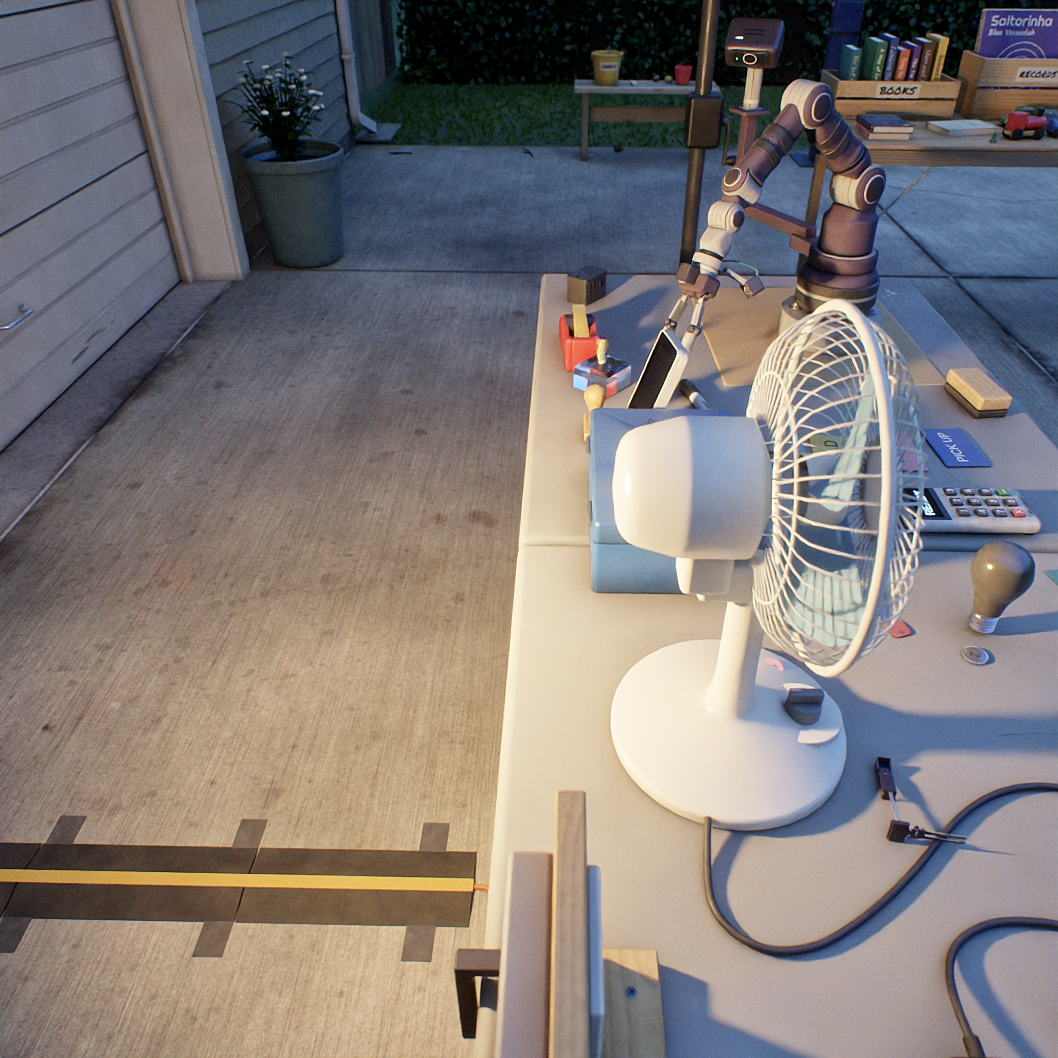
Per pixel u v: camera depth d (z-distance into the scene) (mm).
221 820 1542
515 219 4480
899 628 883
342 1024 1262
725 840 685
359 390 2903
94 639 1918
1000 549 826
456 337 3260
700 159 2130
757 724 735
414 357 3115
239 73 3749
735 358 1411
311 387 2919
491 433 2671
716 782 703
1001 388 1255
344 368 3039
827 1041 564
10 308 2577
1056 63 2883
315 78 4869
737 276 1244
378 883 1432
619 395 1304
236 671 1840
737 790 698
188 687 1802
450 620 1974
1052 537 1015
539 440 1194
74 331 2921
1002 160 2685
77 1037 1246
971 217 4544
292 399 2848
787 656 853
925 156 2682
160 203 3512
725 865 667
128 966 1330
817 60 7692
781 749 724
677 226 4395
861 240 1351
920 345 1457
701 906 640
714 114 2053
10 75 2562
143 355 3119
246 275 3776
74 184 2900
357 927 1382
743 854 675
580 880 447
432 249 4087
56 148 2796
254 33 3919
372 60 7288
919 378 1355
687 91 5235
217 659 1869
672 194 4879
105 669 1844
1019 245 4173
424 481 2448
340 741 1688
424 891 1422
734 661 704
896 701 805
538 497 1079
